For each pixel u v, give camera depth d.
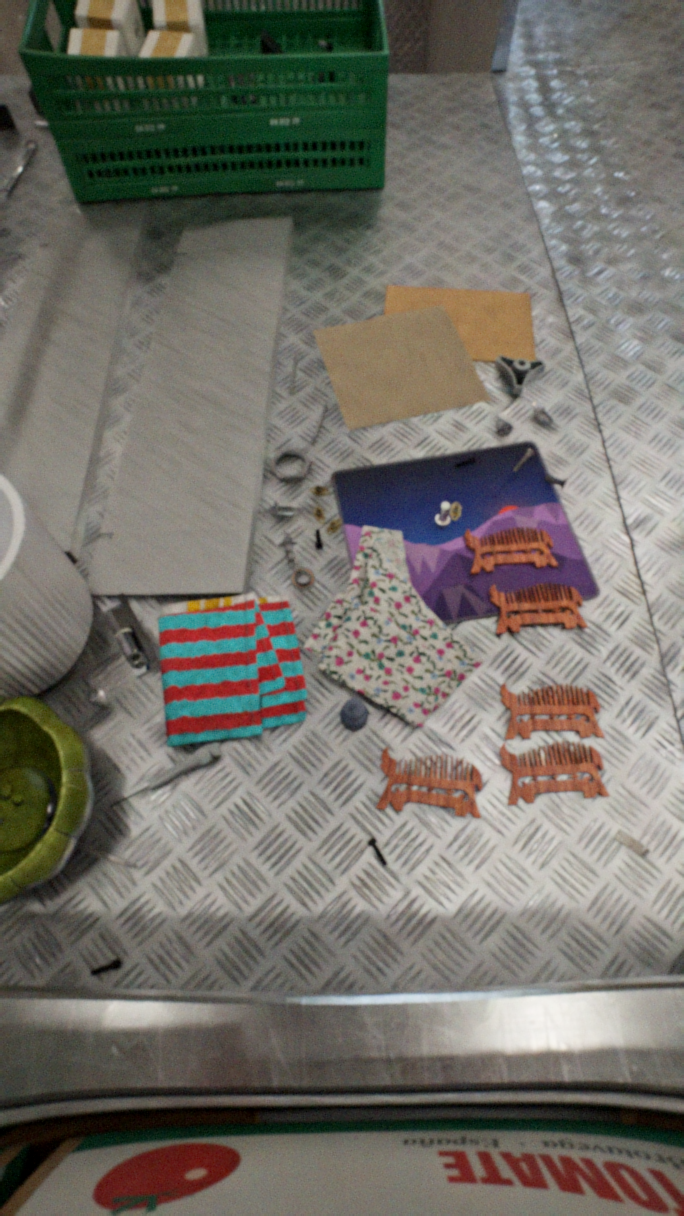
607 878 0.630
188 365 0.974
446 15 2.031
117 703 0.727
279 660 0.729
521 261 1.103
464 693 0.727
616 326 1.020
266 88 1.050
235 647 0.724
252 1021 0.295
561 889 0.626
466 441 0.907
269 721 0.706
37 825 0.651
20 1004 0.298
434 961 0.598
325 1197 0.213
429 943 0.606
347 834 0.655
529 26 1.573
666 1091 0.282
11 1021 0.295
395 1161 0.236
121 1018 0.295
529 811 0.664
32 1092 0.283
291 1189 0.219
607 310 1.039
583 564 0.803
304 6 2.365
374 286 1.073
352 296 1.061
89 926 0.615
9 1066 0.287
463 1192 0.216
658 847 0.643
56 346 0.996
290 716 0.710
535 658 0.746
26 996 0.301
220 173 1.179
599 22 1.561
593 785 0.669
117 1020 0.295
